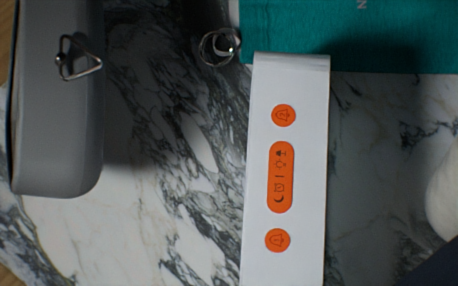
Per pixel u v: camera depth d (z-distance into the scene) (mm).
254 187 620
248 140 678
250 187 620
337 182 706
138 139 713
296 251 609
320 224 614
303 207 617
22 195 700
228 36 722
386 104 724
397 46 735
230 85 726
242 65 731
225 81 727
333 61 731
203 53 730
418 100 725
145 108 720
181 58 732
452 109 723
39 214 696
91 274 684
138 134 714
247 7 742
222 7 744
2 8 744
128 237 692
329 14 741
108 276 684
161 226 695
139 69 729
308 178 623
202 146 712
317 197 619
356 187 705
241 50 728
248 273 604
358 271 687
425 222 698
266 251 609
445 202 652
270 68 644
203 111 720
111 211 697
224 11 743
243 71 729
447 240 691
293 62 646
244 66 731
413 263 690
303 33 737
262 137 630
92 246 690
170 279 684
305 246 610
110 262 687
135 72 728
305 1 744
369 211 700
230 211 699
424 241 694
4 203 698
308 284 603
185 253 689
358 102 724
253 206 617
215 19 741
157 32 738
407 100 725
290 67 644
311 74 643
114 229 694
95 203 699
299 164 625
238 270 686
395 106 723
